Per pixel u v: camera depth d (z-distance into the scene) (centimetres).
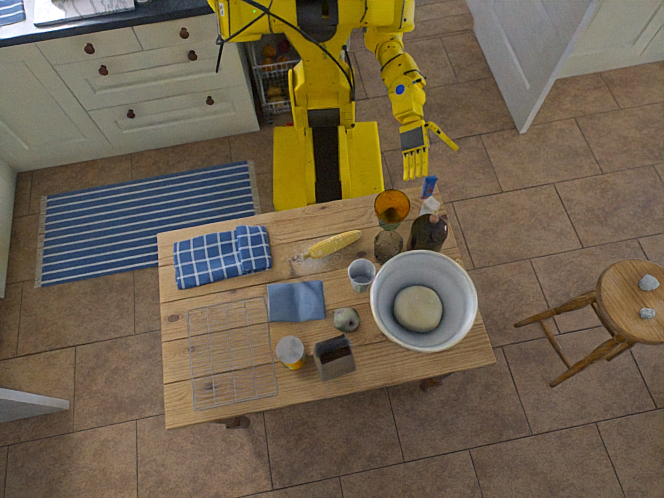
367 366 131.0
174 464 199.4
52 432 206.3
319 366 121.1
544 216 242.0
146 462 200.1
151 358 218.4
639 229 237.2
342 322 129.6
